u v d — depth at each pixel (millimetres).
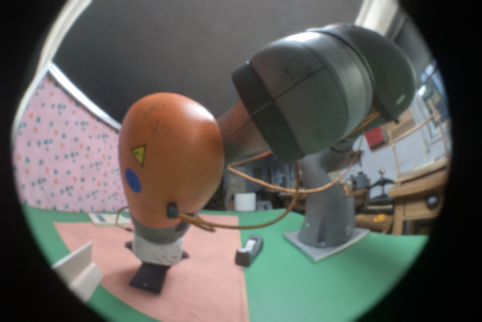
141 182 81
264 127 98
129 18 521
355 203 752
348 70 55
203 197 116
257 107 96
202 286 141
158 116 82
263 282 156
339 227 241
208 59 1260
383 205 387
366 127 156
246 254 245
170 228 107
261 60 89
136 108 87
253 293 120
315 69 61
